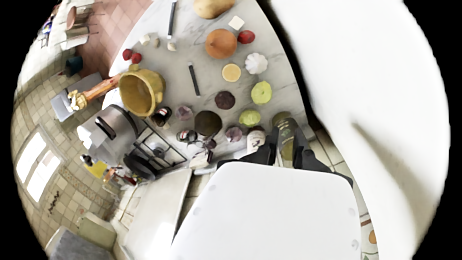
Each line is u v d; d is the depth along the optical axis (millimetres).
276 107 347
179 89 338
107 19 565
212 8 161
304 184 60
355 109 118
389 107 53
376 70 53
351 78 99
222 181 75
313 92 265
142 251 318
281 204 52
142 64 282
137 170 707
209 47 210
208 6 156
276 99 330
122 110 372
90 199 863
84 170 930
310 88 273
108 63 964
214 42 194
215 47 204
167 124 431
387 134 64
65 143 740
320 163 86
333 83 151
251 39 215
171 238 320
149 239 357
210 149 504
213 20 207
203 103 365
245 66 280
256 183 68
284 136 276
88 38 621
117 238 507
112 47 832
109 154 301
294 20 143
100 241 393
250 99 341
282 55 247
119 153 352
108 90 256
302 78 295
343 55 92
